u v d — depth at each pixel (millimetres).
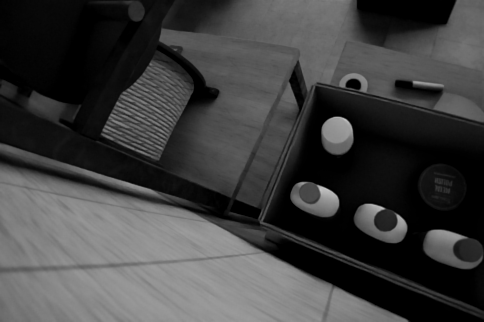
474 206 515
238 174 766
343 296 391
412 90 654
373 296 500
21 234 144
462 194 501
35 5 304
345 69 735
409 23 1590
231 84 856
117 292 140
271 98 793
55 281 120
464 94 604
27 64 323
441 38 1493
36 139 270
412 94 652
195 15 2293
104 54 417
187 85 711
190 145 850
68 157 312
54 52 348
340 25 1763
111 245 201
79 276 136
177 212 504
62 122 586
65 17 342
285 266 445
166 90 652
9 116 239
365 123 603
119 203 352
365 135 666
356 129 656
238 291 231
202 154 825
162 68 631
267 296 251
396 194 605
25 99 1349
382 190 619
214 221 613
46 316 95
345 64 738
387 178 621
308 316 239
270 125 1170
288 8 1955
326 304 307
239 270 301
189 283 201
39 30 320
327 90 535
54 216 197
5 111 234
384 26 1647
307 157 660
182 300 168
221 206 724
